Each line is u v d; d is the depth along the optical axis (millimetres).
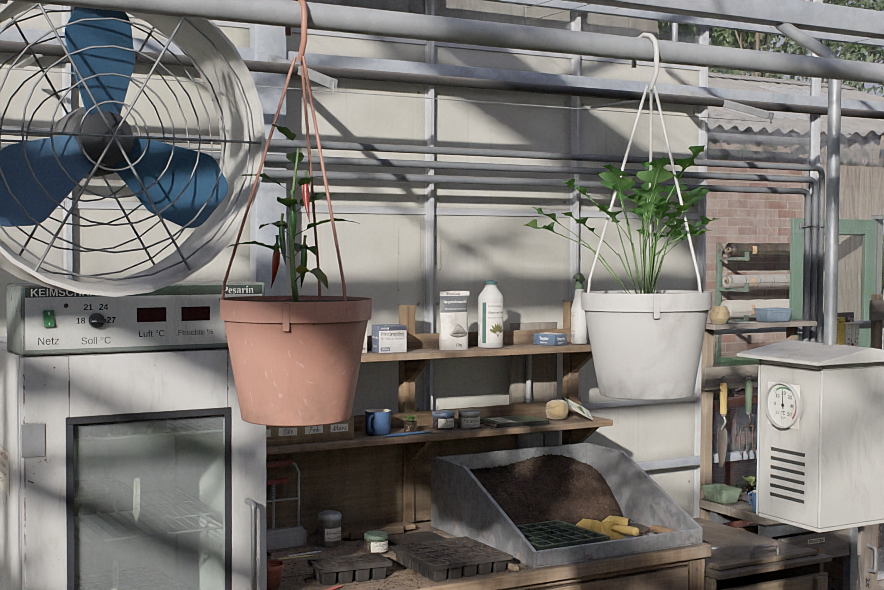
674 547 3990
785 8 2533
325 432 3960
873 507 2414
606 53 1769
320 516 3980
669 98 4569
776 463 2439
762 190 5104
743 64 1892
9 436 3104
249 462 3238
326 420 1513
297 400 1492
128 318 3079
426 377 4504
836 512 2364
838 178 2436
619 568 3851
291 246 1566
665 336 1744
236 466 3220
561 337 4457
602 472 4492
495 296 4309
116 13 1878
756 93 5137
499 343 4322
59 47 3493
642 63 4930
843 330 5385
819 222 5284
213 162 1925
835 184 2433
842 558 5017
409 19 1607
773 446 2445
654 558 3918
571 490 4382
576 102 4758
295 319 1468
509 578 3652
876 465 2413
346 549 3949
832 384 2346
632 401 4971
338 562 3588
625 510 4378
